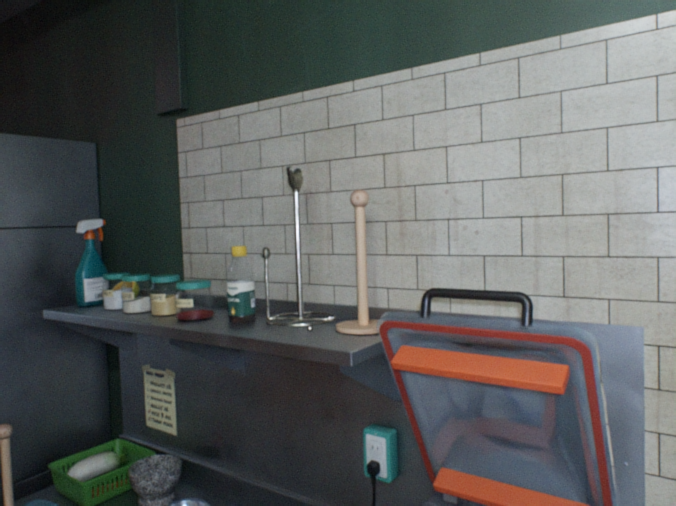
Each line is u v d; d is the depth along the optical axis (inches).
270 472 58.50
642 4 35.80
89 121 75.31
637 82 36.23
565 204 39.35
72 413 71.78
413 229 46.72
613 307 37.89
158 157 66.77
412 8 45.55
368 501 51.11
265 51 55.47
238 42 57.64
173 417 67.91
